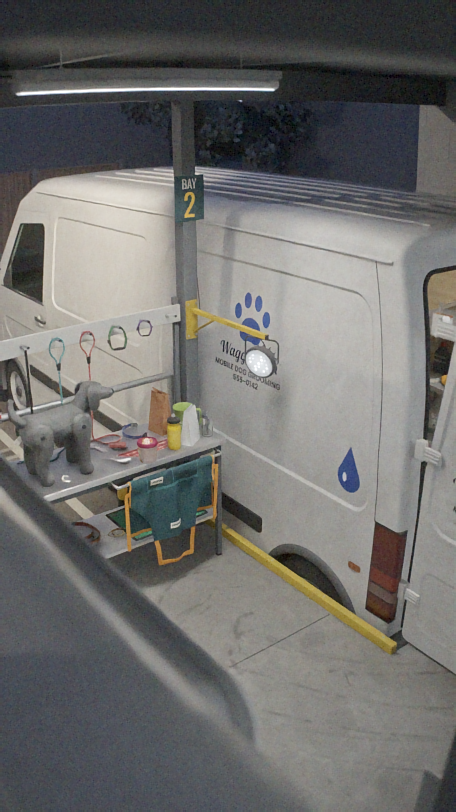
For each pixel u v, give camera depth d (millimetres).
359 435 3629
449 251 3446
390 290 3341
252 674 3537
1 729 692
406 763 2956
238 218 4186
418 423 3398
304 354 3885
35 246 16448
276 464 4239
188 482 4081
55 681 765
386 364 3417
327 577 4033
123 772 649
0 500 1195
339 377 3696
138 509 3911
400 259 3274
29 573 966
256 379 4235
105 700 741
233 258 4255
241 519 4641
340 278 3589
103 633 868
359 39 420
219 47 404
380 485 3557
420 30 448
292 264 3857
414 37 447
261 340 3890
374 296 3425
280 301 3988
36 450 3621
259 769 690
